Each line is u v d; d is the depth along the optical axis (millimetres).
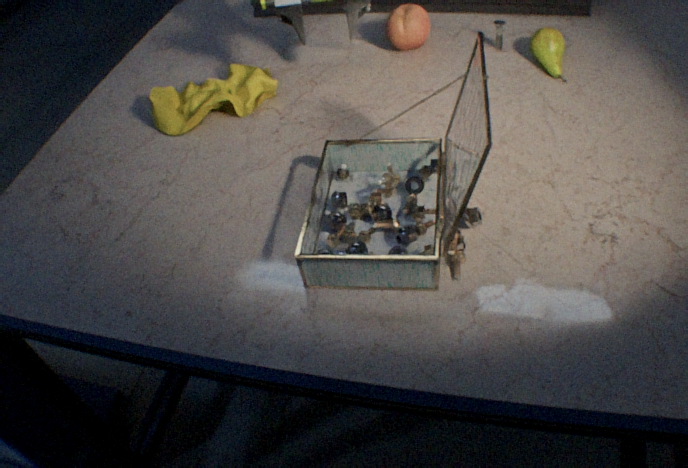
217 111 961
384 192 729
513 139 792
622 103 816
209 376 679
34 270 757
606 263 619
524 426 577
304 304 648
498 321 591
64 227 812
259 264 701
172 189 831
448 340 586
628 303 577
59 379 989
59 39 3710
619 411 497
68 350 1798
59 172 916
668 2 1024
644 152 734
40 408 1230
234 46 1125
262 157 850
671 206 660
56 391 995
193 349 626
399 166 771
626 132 768
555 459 1324
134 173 875
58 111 2956
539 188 717
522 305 600
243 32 1165
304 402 1554
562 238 655
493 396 533
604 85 854
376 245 688
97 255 758
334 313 633
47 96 3113
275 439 1487
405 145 744
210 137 909
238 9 1257
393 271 620
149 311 674
